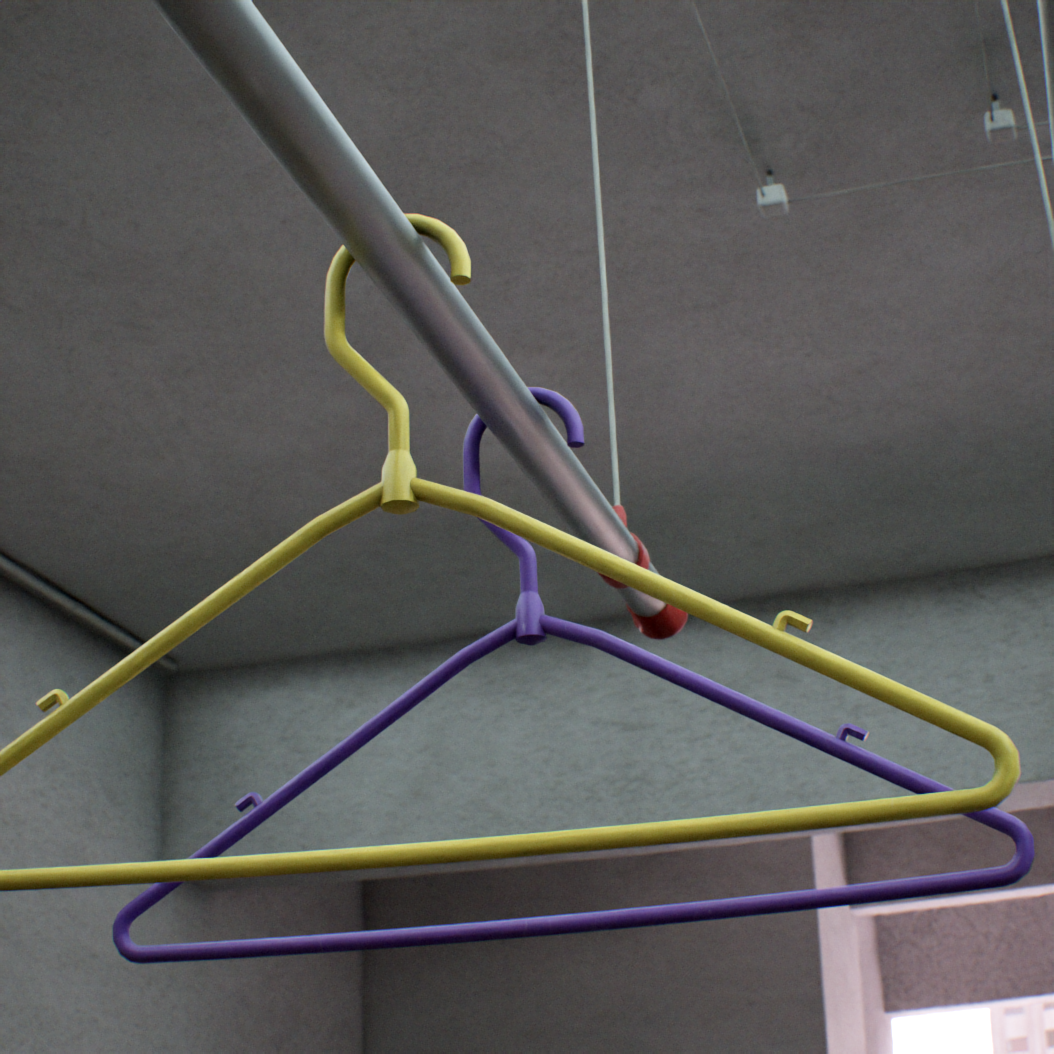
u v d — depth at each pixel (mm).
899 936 5301
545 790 3280
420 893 4396
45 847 3066
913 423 2614
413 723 3409
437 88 1828
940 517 2957
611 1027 4129
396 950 4359
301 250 2115
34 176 1941
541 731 3325
